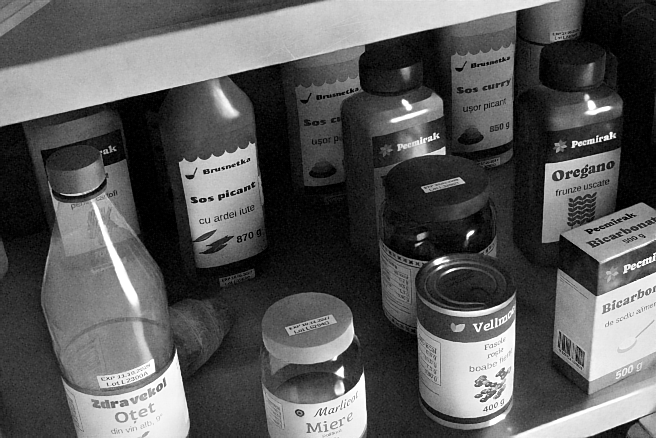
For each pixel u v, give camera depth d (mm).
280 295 932
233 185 898
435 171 831
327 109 999
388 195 813
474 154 1080
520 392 803
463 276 756
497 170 1094
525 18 1086
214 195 896
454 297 736
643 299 770
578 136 870
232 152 882
